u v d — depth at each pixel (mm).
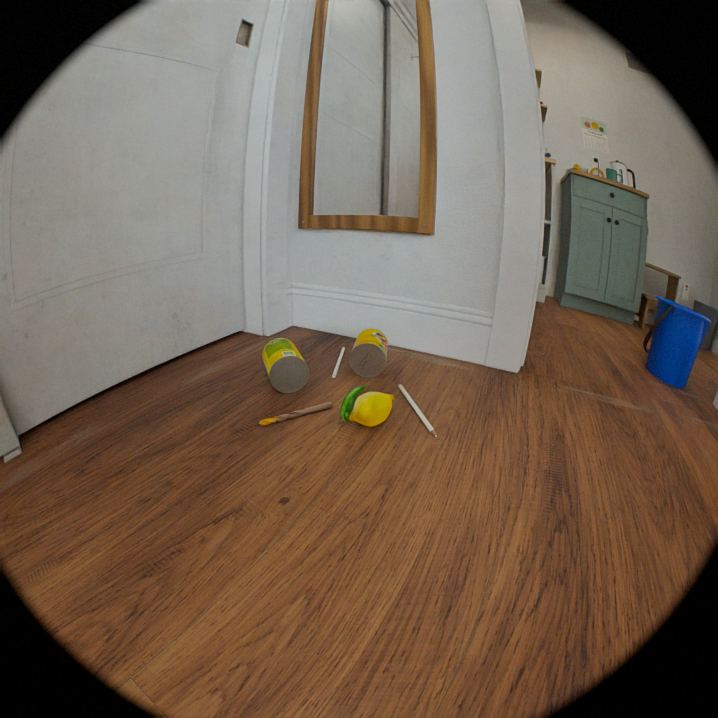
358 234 812
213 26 397
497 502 346
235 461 411
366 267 834
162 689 98
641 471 339
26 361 335
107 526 251
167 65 377
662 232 1274
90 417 447
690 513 211
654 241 1344
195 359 726
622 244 1267
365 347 654
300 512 338
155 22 269
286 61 595
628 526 249
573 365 773
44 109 198
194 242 675
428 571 261
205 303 758
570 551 248
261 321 881
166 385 595
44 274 345
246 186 756
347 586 247
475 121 562
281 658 163
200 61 444
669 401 542
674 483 282
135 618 157
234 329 876
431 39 477
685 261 1213
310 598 231
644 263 1210
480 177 617
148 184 504
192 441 440
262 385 624
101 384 516
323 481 390
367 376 678
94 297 468
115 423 447
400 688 136
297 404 565
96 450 371
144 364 620
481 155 594
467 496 362
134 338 583
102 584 176
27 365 338
